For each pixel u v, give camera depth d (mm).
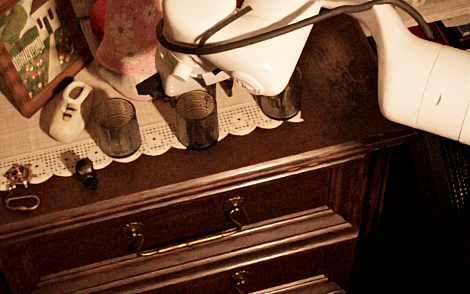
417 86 806
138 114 1399
